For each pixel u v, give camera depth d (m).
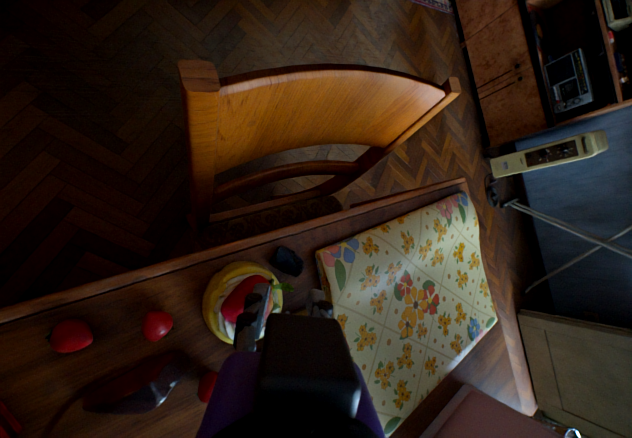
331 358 0.079
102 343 0.206
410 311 0.381
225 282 0.223
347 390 0.070
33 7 0.764
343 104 0.311
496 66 1.855
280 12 1.213
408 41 1.704
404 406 0.355
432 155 1.694
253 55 1.114
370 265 0.325
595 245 1.914
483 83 1.951
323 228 0.325
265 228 0.571
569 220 2.009
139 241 0.831
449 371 0.411
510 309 1.980
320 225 0.324
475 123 2.034
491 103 1.936
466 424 0.364
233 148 0.280
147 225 0.847
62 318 0.196
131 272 0.221
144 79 0.891
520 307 2.064
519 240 2.188
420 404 0.375
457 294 0.445
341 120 0.347
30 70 0.745
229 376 0.090
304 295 0.301
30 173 0.721
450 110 1.869
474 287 0.473
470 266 0.471
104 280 0.212
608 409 1.637
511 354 1.912
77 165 0.774
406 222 0.380
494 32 1.820
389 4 1.644
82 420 0.195
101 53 0.837
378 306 0.350
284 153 1.136
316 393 0.069
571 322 1.738
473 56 1.967
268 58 1.150
